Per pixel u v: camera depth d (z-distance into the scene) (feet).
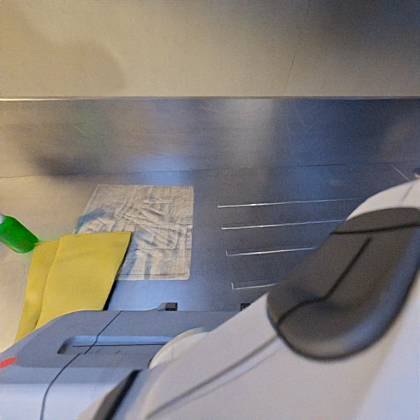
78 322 0.373
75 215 1.196
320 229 1.195
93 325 0.362
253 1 0.896
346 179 1.527
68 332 0.335
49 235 1.096
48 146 1.259
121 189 1.357
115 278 0.948
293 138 1.412
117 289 0.918
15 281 0.924
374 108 1.306
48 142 1.239
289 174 1.542
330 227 1.208
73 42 0.934
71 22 0.883
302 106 1.243
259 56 1.056
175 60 1.029
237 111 1.222
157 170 1.494
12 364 0.248
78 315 0.404
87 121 1.169
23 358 0.261
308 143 1.459
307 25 0.981
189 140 1.335
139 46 0.971
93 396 0.214
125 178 1.439
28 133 1.184
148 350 0.301
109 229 1.134
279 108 1.236
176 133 1.287
